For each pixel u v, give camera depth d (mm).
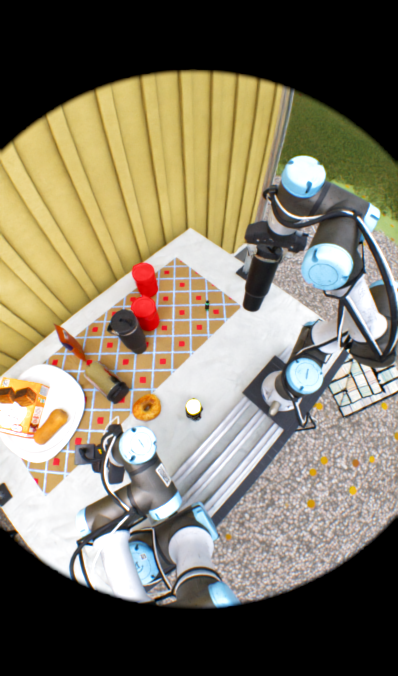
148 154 775
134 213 900
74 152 589
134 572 304
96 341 883
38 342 974
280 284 2006
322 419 1539
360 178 2689
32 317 887
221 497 639
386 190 2601
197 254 1054
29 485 675
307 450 1461
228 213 1375
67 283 911
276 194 372
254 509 1329
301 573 1147
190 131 801
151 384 811
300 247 496
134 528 557
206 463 706
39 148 524
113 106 560
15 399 716
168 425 755
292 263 2103
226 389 799
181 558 361
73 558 298
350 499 1320
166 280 996
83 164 646
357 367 1666
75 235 797
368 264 2100
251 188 1389
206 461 708
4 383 732
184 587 281
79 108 512
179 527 436
